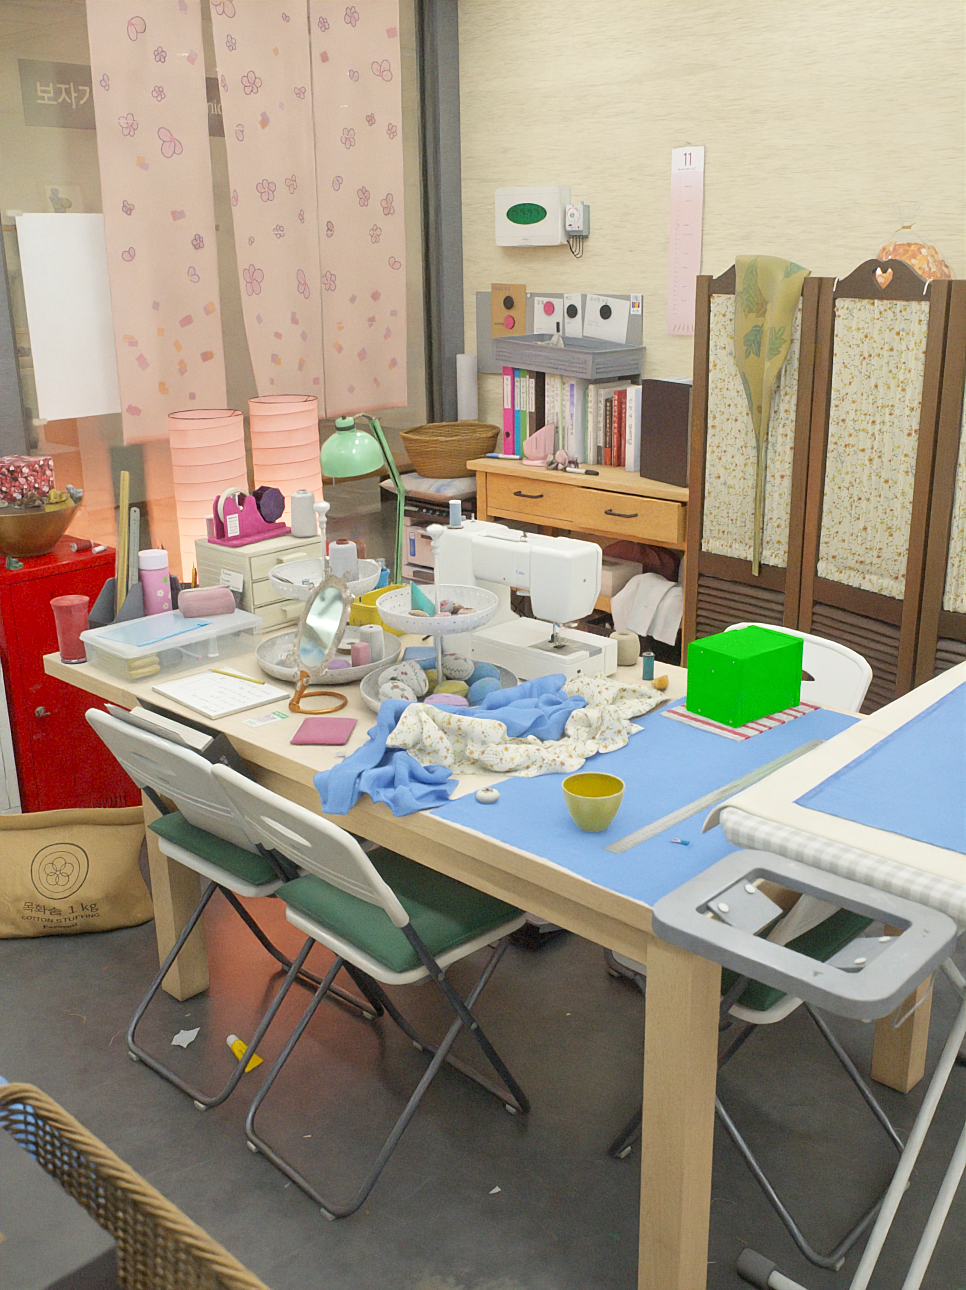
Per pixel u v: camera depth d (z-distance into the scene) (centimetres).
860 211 370.5
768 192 389.1
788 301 328.8
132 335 382.5
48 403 375.7
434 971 214.7
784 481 345.9
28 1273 90.9
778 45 376.0
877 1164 232.2
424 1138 240.4
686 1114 183.1
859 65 360.8
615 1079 256.6
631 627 403.7
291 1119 246.1
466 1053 265.4
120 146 366.3
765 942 141.1
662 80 405.3
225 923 317.5
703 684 243.6
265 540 307.4
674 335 424.5
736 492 357.8
